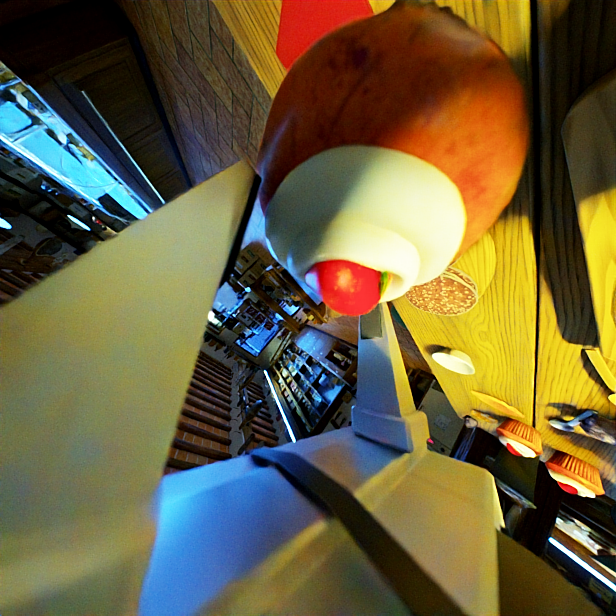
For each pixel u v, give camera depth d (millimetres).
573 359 196
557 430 320
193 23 799
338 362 4384
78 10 898
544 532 981
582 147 86
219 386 4164
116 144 1428
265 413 4589
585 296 147
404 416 63
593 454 304
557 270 146
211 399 3386
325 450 55
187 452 2172
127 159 1590
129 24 1025
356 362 3528
